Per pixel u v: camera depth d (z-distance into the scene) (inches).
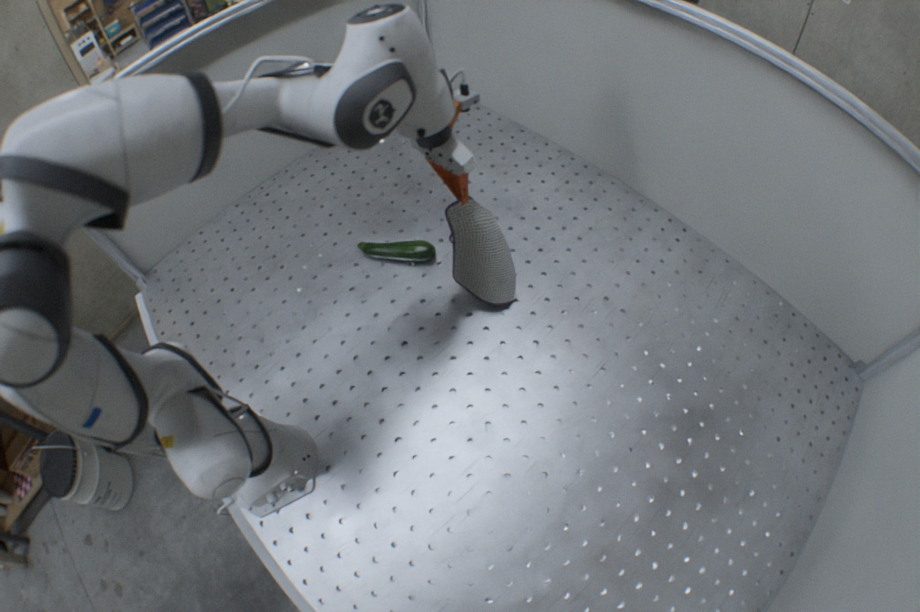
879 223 20.81
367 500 26.73
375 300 36.41
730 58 24.54
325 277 38.08
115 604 36.50
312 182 45.91
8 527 32.98
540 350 33.02
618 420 29.25
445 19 45.69
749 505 23.75
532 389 31.20
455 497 26.78
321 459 28.51
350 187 45.18
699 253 37.70
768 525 22.39
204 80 10.28
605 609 21.03
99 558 41.30
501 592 22.55
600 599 21.55
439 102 18.43
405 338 34.20
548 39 37.37
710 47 25.28
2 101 27.08
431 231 40.57
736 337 32.24
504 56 43.61
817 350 30.40
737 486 24.86
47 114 6.01
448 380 31.97
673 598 20.66
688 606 20.02
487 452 28.60
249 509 25.66
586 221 40.50
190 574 43.51
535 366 32.27
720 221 35.89
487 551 24.39
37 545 38.21
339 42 41.91
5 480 39.09
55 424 8.59
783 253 31.40
